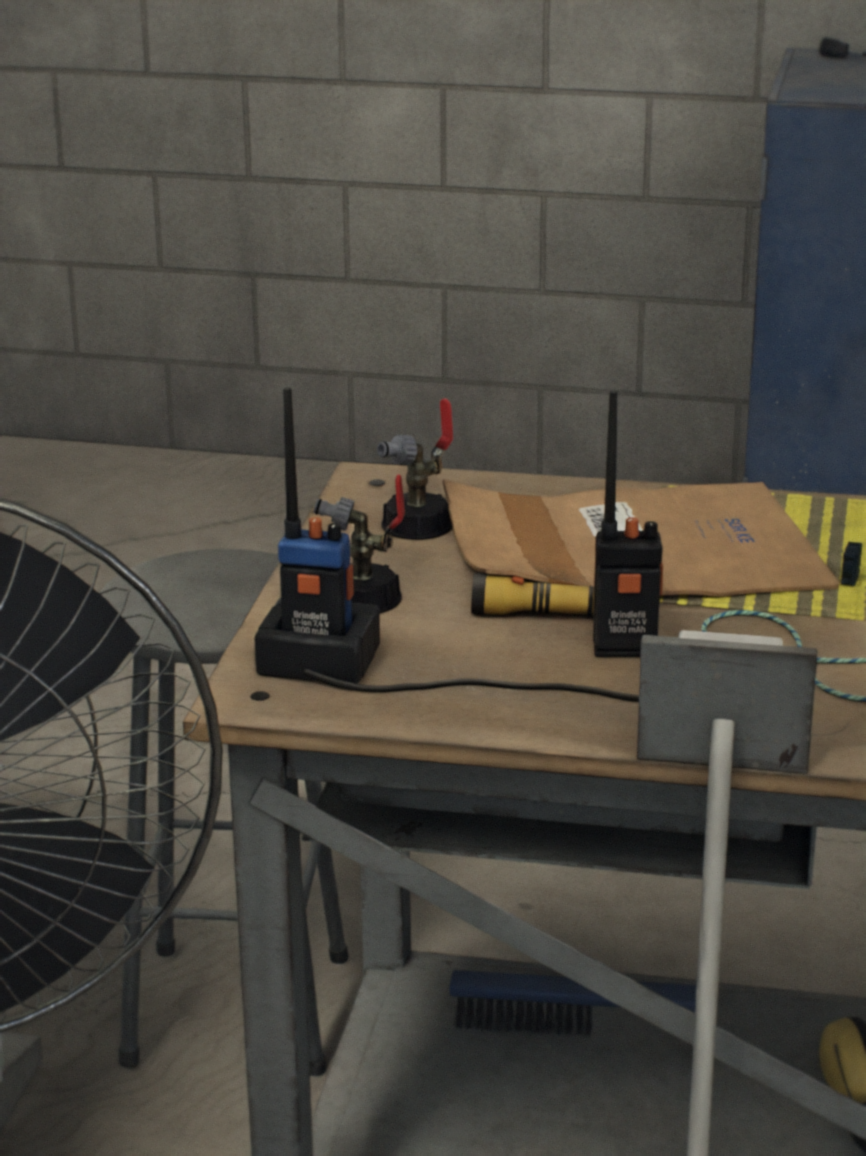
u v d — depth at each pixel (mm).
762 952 2852
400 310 4274
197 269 4334
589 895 2979
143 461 4463
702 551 2095
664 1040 2388
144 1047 2677
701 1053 1810
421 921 2924
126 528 4147
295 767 1844
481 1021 2398
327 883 2771
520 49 3997
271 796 1852
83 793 3240
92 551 1293
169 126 4216
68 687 1317
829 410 3673
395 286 4254
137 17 4135
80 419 4542
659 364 4201
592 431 4294
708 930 1756
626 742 1765
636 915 2933
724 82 3939
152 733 3407
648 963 2831
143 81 4188
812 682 1680
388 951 2510
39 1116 2557
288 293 4312
